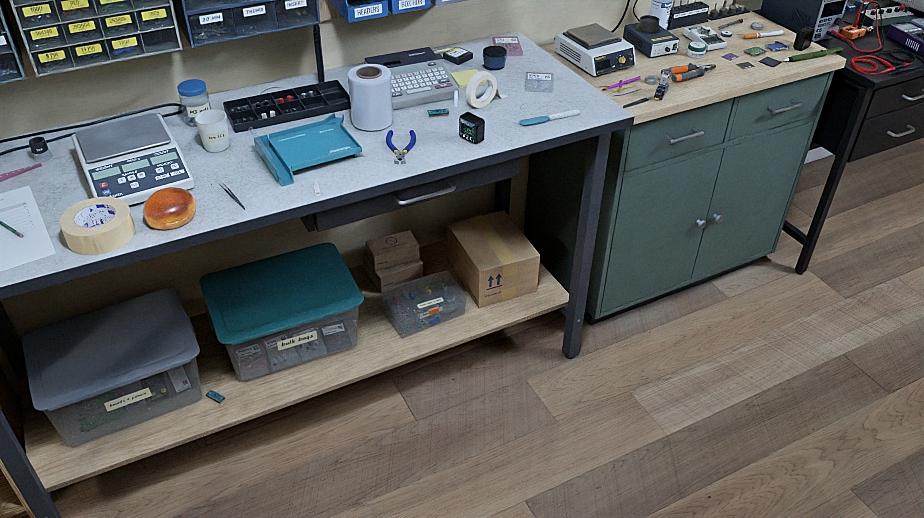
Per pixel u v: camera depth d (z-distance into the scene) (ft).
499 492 7.118
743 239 9.000
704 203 8.246
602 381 8.165
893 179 11.169
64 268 4.917
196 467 7.287
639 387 8.106
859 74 7.886
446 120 6.398
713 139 7.715
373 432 7.627
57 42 5.502
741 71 7.596
